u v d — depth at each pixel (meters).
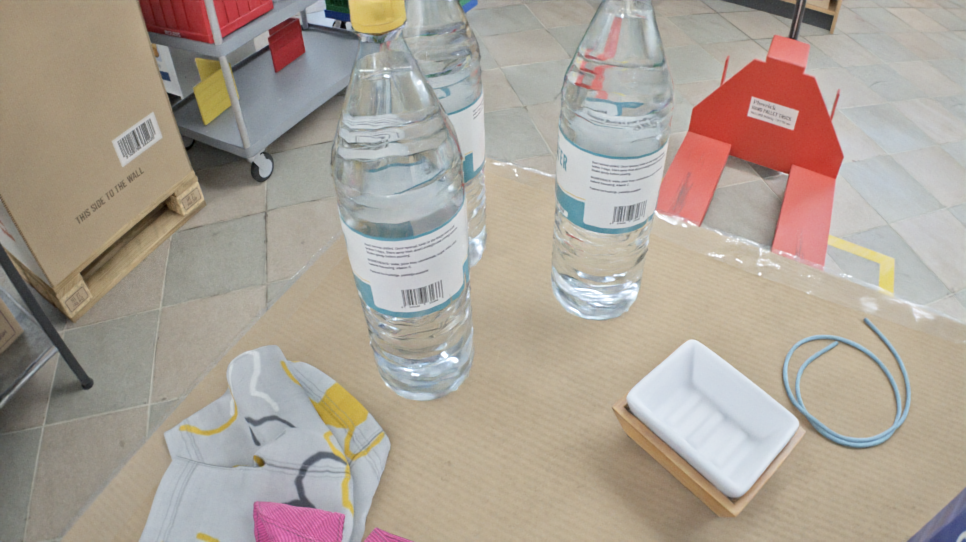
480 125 0.528
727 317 0.572
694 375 0.492
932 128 2.324
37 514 1.180
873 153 2.167
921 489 0.434
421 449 0.481
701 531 0.427
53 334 1.302
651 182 0.473
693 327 0.565
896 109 2.424
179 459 0.463
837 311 0.574
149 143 1.681
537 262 0.627
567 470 0.467
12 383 1.235
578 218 0.498
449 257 0.418
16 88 1.235
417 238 0.390
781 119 1.882
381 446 0.472
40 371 1.474
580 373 0.531
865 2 3.383
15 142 1.278
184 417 0.497
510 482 0.460
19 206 1.340
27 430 1.338
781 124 1.893
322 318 0.578
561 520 0.438
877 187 2.014
